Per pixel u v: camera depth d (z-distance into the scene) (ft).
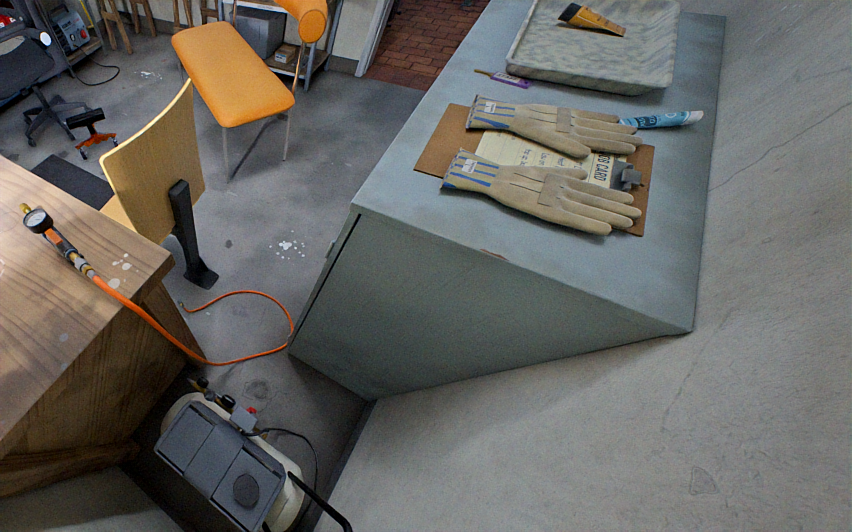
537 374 1.637
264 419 4.052
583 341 1.390
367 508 2.451
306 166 6.197
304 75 7.116
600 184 1.402
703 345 1.040
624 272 1.210
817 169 1.032
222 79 5.239
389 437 2.826
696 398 0.976
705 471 0.865
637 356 1.217
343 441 3.830
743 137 1.342
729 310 1.030
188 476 2.314
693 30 1.869
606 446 1.133
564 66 1.829
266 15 6.915
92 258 1.883
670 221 1.291
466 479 1.668
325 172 6.059
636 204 1.336
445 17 8.301
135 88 8.344
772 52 1.457
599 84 1.672
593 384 1.318
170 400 4.303
